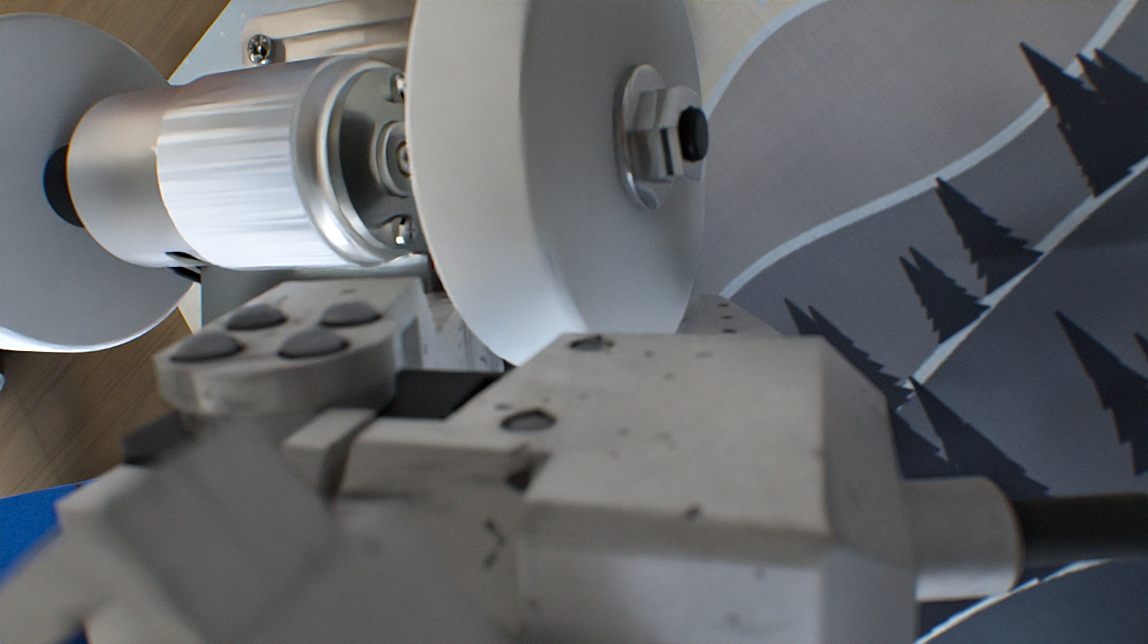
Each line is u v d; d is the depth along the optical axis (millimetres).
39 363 285
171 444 79
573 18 113
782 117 179
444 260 114
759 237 181
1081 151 157
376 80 148
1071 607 159
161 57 257
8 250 175
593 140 119
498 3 105
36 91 180
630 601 54
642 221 136
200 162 148
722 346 84
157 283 206
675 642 54
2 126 173
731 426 65
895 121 170
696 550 52
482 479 63
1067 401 159
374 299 96
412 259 165
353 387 78
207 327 89
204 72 247
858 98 172
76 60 187
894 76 169
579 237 115
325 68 146
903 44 169
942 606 169
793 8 177
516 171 104
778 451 60
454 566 60
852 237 174
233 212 149
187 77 249
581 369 80
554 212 108
